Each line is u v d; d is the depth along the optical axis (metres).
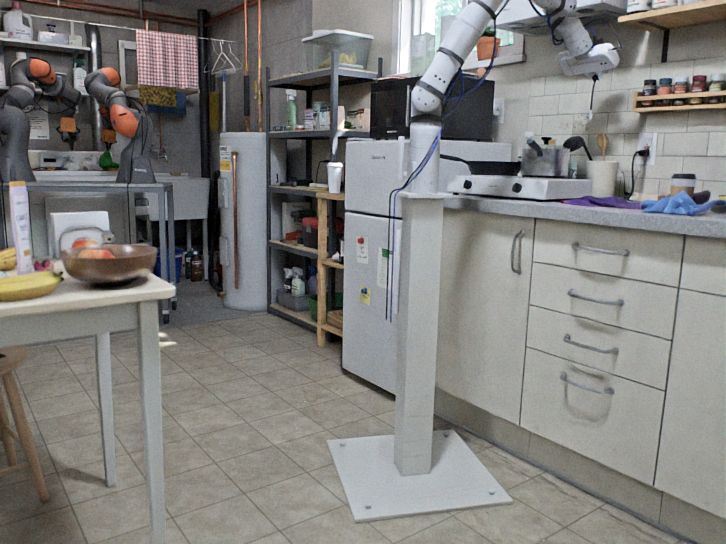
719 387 1.470
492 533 1.662
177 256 4.758
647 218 1.540
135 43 4.781
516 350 1.986
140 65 3.976
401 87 2.490
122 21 4.753
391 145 2.394
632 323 1.643
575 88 2.351
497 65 2.650
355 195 2.626
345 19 3.553
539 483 1.929
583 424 1.801
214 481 1.898
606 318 1.706
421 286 1.820
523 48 2.534
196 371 2.871
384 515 1.714
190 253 5.001
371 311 2.610
